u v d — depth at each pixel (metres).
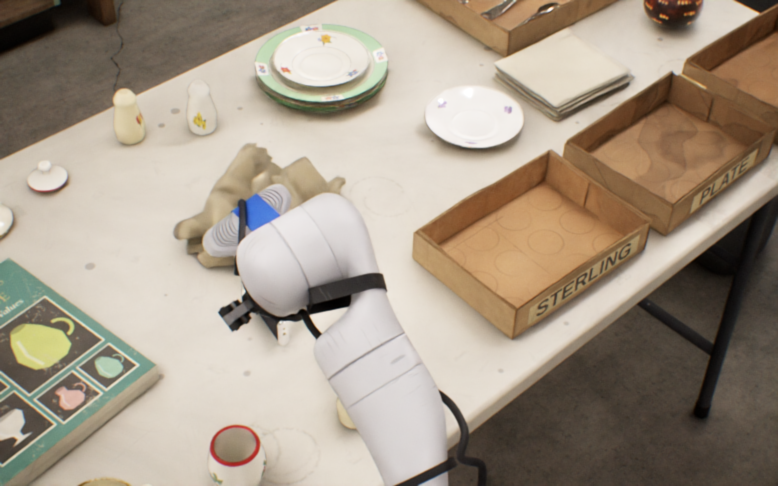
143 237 1.518
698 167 1.639
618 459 2.183
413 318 1.426
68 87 2.973
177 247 1.506
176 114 1.705
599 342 2.392
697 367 2.349
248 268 0.872
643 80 1.792
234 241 1.048
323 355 0.874
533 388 2.301
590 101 1.747
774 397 2.298
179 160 1.631
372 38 1.790
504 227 1.541
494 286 1.463
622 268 1.497
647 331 2.416
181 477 1.253
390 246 1.516
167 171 1.613
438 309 1.438
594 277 1.458
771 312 2.463
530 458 2.180
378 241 1.522
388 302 0.887
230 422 1.307
